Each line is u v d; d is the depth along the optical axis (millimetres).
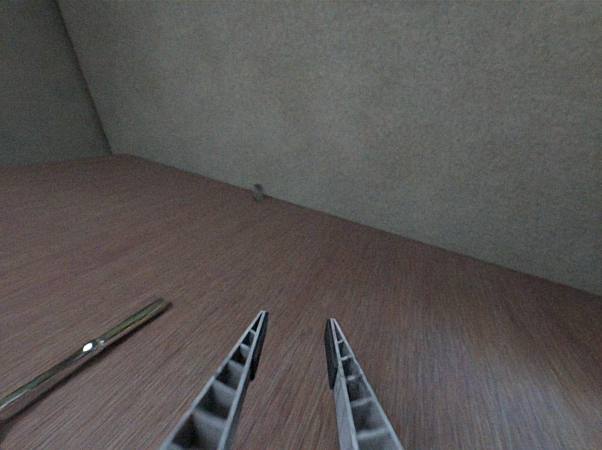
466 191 577
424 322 315
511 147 501
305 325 289
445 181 587
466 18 444
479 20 438
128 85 932
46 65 916
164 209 527
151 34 774
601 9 374
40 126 949
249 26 625
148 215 494
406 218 676
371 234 529
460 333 305
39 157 972
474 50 459
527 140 485
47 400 194
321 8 537
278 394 217
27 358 221
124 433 181
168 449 57
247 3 601
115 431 182
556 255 555
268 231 489
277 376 232
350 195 722
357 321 304
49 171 658
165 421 191
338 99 610
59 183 592
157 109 922
